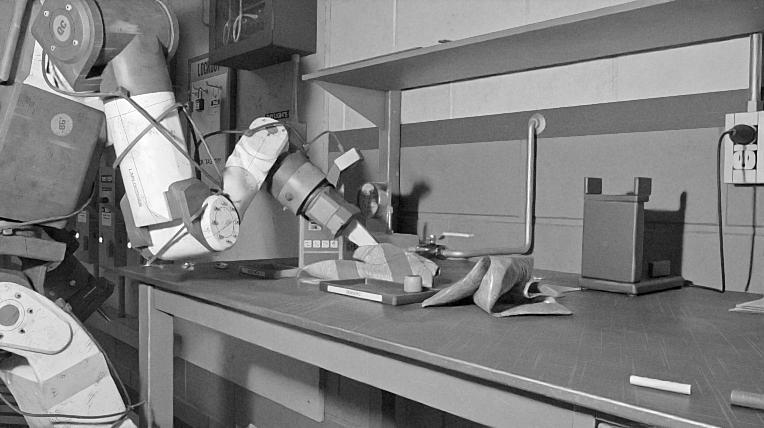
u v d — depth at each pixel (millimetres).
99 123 916
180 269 1199
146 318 1186
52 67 843
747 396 436
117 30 774
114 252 2814
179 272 1152
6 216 856
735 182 995
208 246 859
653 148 1145
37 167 860
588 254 1010
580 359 571
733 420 412
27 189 856
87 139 907
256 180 1029
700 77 1082
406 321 735
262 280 1067
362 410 1760
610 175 1208
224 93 2247
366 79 1453
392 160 1616
